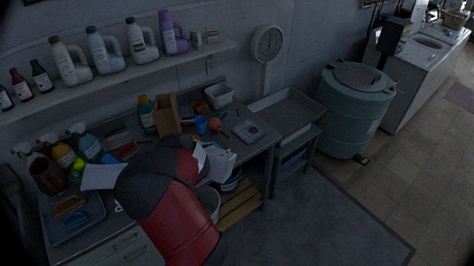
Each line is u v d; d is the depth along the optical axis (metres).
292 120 1.777
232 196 1.862
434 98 3.345
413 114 2.919
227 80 1.702
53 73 0.970
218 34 1.423
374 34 2.377
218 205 1.542
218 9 1.351
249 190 1.910
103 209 0.939
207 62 1.496
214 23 1.385
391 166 2.324
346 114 1.948
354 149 2.183
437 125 2.852
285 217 1.890
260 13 1.565
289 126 1.723
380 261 1.609
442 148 2.531
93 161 1.129
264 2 1.536
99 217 0.905
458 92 3.527
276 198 2.023
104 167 1.053
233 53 1.603
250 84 1.889
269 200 2.006
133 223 0.930
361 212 1.930
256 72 1.858
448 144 2.583
